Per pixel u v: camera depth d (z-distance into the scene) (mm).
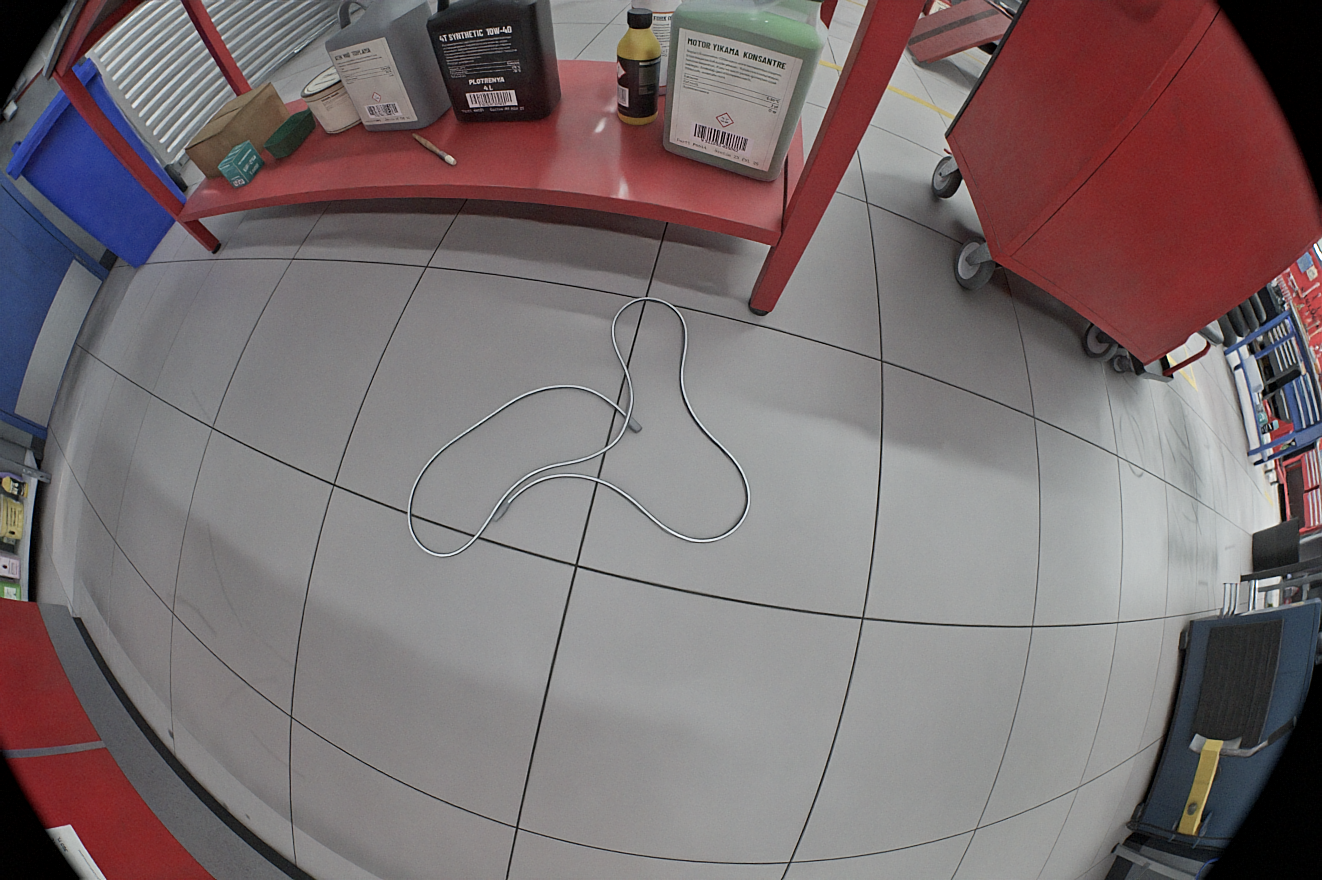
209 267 730
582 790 451
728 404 628
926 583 548
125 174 481
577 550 559
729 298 688
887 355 667
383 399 617
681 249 718
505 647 513
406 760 445
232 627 476
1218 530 544
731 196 506
